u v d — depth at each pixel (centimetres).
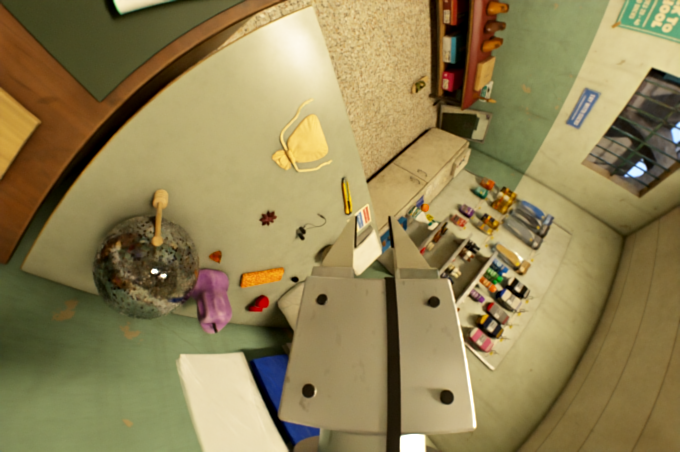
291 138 31.3
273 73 23.5
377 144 164.2
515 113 136.5
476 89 125.3
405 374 6.7
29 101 7.7
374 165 179.2
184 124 20.4
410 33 111.0
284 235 44.9
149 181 21.0
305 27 21.6
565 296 100.6
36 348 9.7
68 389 10.4
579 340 81.2
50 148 11.0
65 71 9.0
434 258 156.8
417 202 159.2
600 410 40.4
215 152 25.2
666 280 42.6
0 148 6.8
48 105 9.2
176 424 18.8
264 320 63.5
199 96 19.7
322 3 72.2
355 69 107.9
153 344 26.4
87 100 11.8
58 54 7.7
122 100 14.3
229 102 22.5
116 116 25.6
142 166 19.5
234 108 23.4
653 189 61.5
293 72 25.0
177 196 24.8
